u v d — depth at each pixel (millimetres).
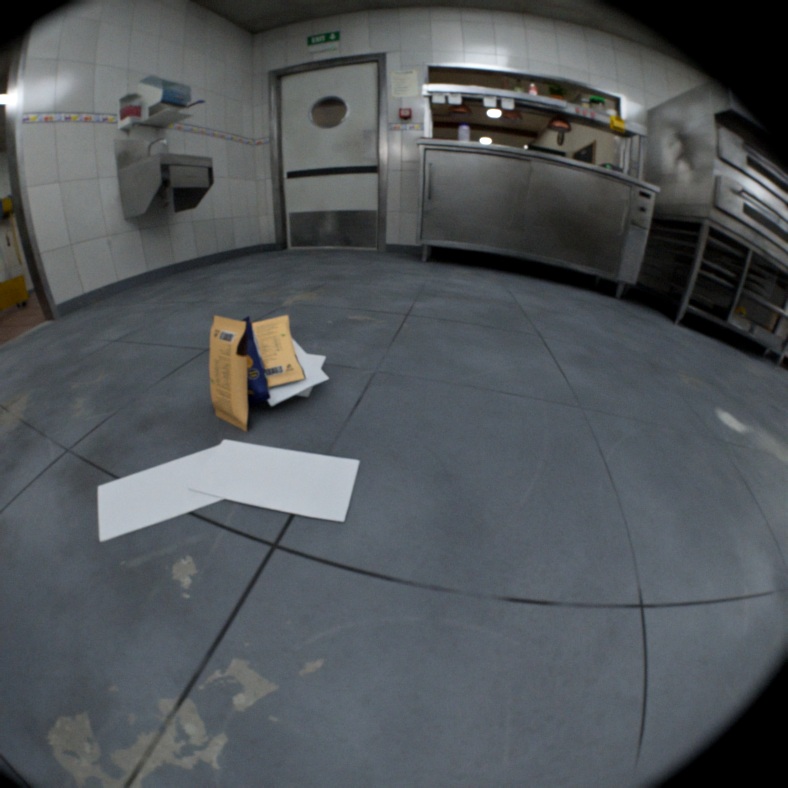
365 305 989
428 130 1429
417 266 1792
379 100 1589
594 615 195
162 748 107
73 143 818
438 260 2141
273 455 402
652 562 224
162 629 206
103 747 90
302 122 1906
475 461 392
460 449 413
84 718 108
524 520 307
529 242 1585
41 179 790
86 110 740
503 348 709
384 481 370
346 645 208
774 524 178
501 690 157
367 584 259
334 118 4250
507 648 190
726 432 397
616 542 260
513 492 343
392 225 2342
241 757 114
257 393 437
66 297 1237
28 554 240
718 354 891
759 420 422
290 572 270
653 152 964
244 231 2508
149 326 911
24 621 170
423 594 247
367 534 307
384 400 517
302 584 259
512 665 175
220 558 279
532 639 192
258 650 201
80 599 213
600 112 856
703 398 524
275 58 1408
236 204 2267
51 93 494
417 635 213
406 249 2447
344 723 147
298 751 124
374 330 790
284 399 473
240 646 203
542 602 222
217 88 1384
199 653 192
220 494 343
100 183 1114
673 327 1181
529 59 920
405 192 2113
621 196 1118
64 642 168
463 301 1077
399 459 401
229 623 222
